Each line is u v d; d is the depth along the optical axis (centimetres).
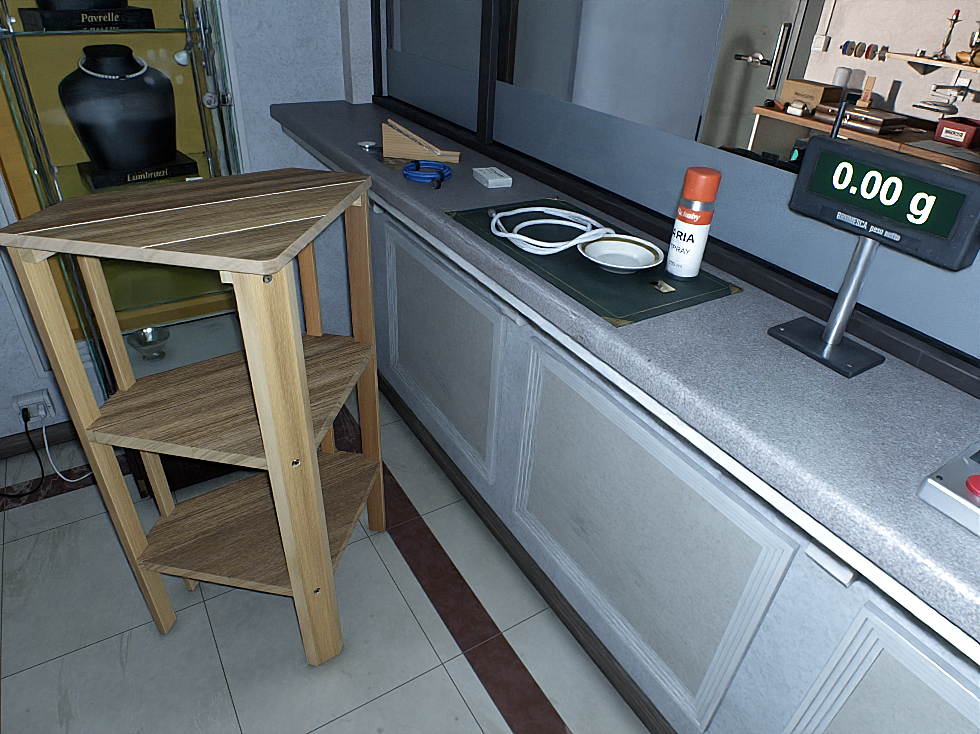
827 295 86.7
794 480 58.1
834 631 86.9
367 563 166.9
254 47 174.3
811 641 90.9
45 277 97.6
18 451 191.6
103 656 139.0
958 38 295.0
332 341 142.0
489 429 163.2
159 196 106.3
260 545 136.1
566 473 137.9
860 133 290.3
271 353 96.2
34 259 92.3
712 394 67.2
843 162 68.7
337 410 123.6
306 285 136.8
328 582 129.8
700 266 97.4
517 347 142.7
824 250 86.5
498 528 173.7
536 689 140.1
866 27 329.8
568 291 86.2
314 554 123.2
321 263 218.8
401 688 138.3
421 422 208.2
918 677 77.0
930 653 74.4
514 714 134.9
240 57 173.6
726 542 100.9
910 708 79.0
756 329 80.7
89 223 94.4
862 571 57.4
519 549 165.6
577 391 125.4
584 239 94.6
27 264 93.8
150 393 121.3
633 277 91.6
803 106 315.5
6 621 144.0
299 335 99.2
